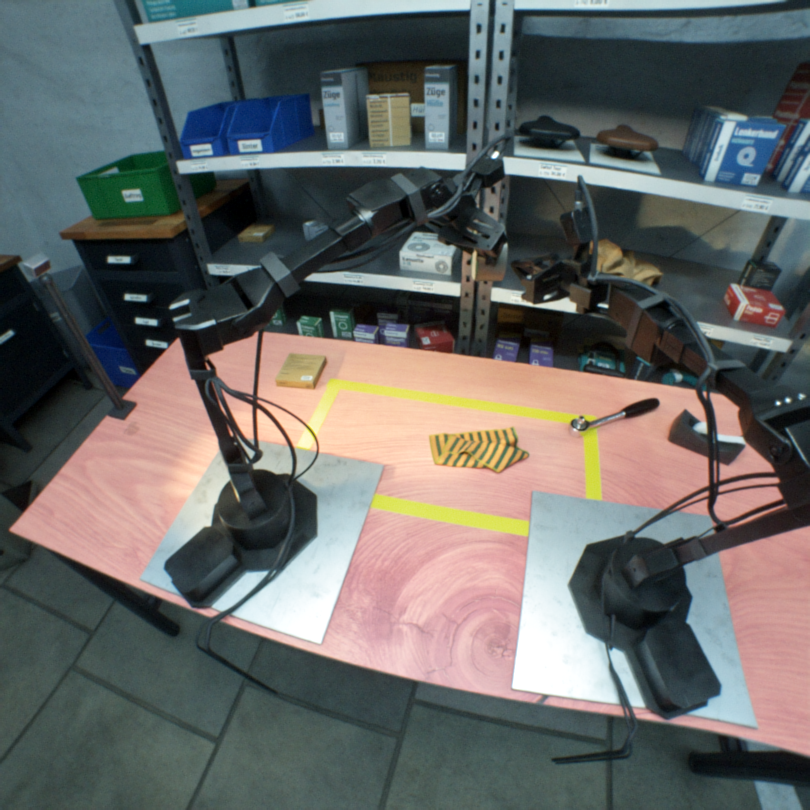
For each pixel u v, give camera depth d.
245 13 0.790
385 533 0.761
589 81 1.116
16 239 2.113
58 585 1.386
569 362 1.474
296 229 1.505
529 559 0.703
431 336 1.505
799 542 0.685
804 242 1.232
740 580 0.647
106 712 1.095
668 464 0.840
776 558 0.668
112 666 1.192
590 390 1.009
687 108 1.094
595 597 0.637
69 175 1.836
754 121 0.760
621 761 0.991
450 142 0.979
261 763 1.019
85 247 1.398
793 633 0.575
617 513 0.755
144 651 1.235
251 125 1.106
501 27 0.735
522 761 1.012
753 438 0.331
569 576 0.675
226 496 0.714
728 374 0.387
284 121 1.041
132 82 1.447
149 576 0.685
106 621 1.300
